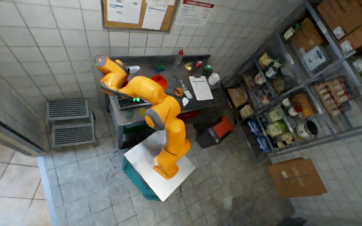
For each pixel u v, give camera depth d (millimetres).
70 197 1736
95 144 1929
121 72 919
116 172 1989
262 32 1976
